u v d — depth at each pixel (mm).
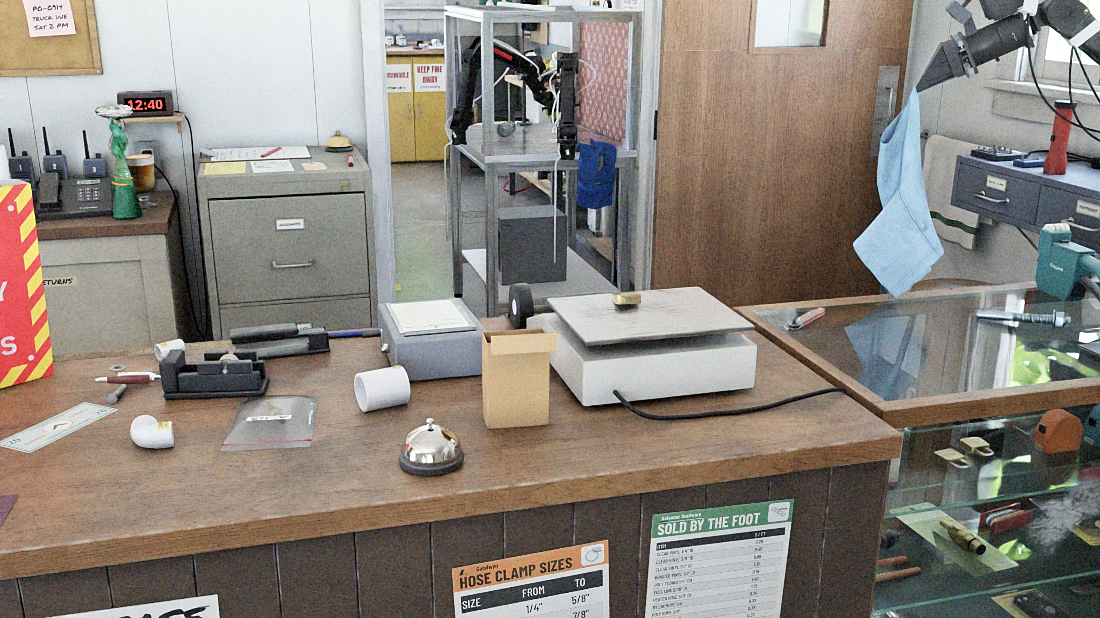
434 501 1245
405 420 1450
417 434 1302
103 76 2945
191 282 3196
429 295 5042
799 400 1527
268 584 1245
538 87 4409
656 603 1417
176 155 3067
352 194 2770
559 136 3918
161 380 1504
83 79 2933
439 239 6113
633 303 1589
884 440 1409
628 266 4328
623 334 1474
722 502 1396
